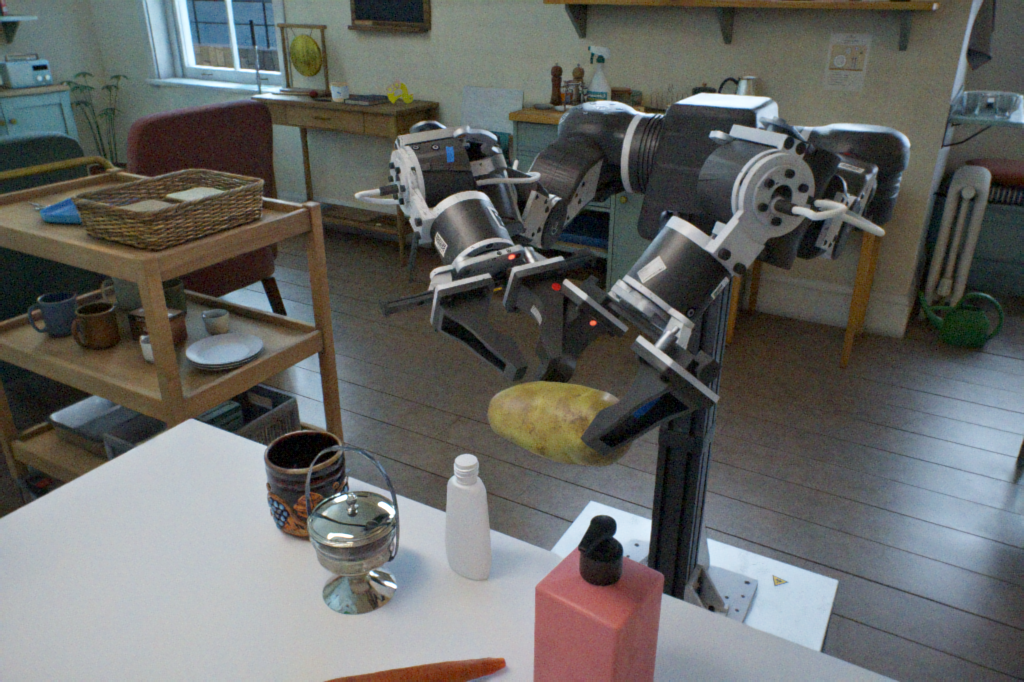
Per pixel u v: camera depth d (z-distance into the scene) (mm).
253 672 710
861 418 2738
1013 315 3588
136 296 2133
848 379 3005
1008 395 2895
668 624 765
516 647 738
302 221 1841
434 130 655
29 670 712
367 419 2718
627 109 989
